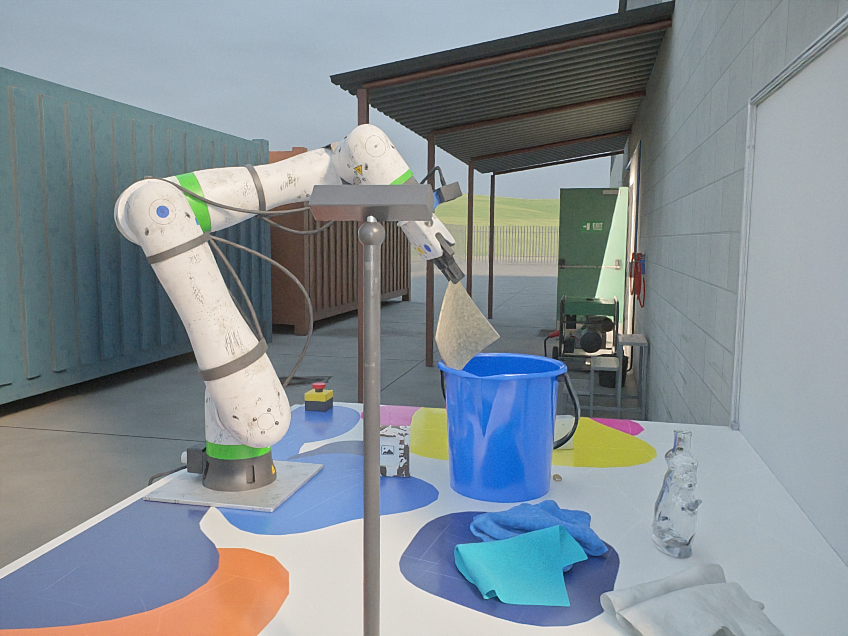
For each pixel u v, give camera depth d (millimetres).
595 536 1204
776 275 1674
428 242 1468
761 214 1841
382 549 1222
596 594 1075
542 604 1041
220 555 1195
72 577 1116
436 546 1236
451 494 1487
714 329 2707
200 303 1248
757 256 1868
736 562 1188
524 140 9192
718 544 1257
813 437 1368
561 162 11820
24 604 1034
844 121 1261
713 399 2678
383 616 1007
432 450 1795
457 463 1482
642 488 1535
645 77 6518
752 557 1207
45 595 1060
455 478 1496
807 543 1266
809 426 1394
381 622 991
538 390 1421
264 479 1501
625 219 9325
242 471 1476
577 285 9601
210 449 1488
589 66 5822
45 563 1163
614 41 5221
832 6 1479
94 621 990
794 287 1526
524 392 1408
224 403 1293
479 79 5688
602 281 9496
